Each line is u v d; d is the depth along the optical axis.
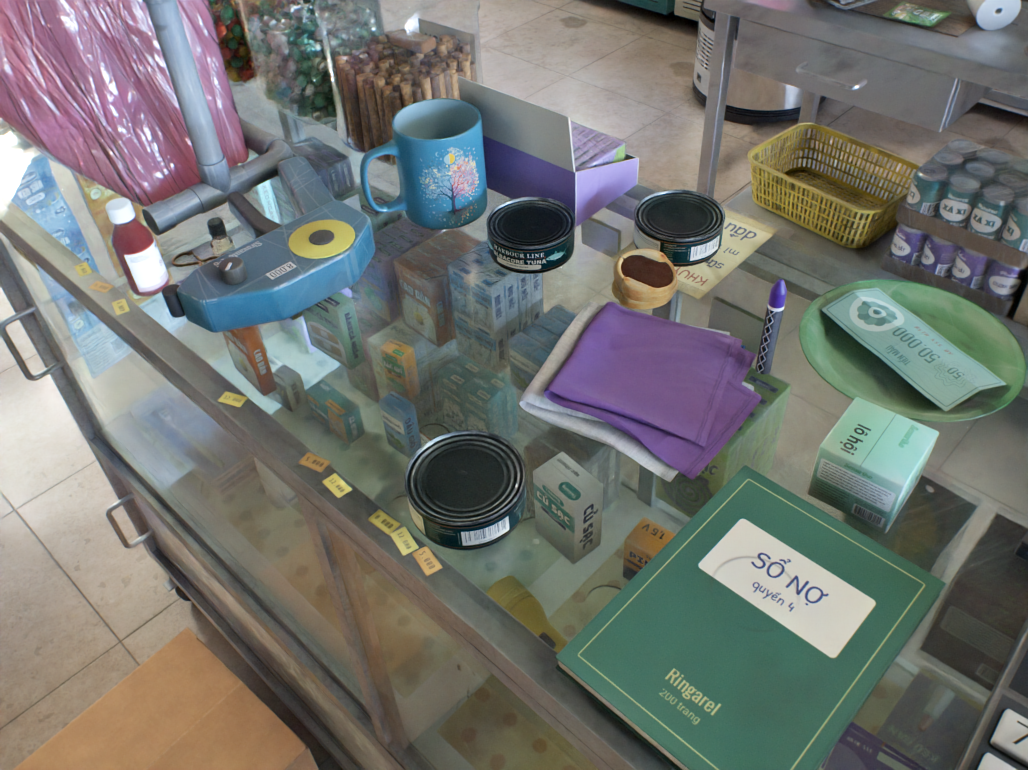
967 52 1.497
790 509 0.607
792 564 0.575
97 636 1.623
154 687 1.291
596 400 0.676
